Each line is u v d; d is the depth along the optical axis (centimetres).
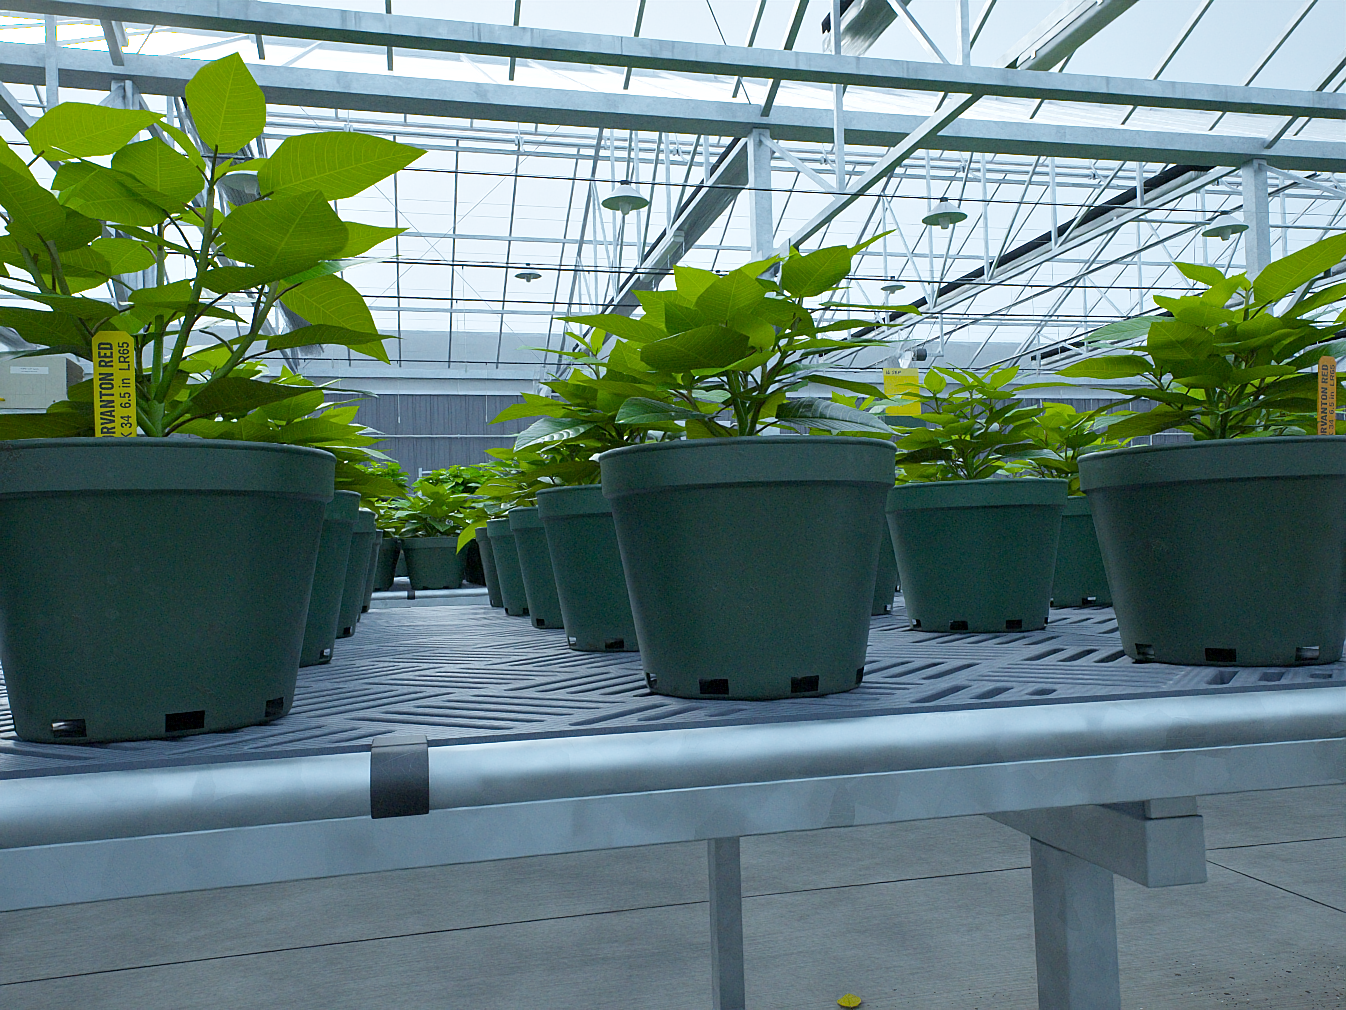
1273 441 60.6
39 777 40.3
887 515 98.5
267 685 51.0
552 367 1476.3
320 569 79.8
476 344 1453.3
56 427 52.7
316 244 50.8
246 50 895.1
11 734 51.0
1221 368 65.1
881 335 1253.1
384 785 41.8
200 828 40.8
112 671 46.7
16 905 39.3
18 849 39.5
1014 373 95.7
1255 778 52.0
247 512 48.8
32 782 39.9
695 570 53.8
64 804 39.4
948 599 92.9
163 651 47.2
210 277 48.6
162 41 878.3
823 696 55.3
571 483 117.9
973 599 92.0
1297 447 60.6
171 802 40.2
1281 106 226.4
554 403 87.0
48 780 40.0
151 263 63.7
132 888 40.2
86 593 46.2
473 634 110.5
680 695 55.6
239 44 892.2
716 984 146.4
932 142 657.6
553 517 85.3
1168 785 50.9
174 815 40.2
